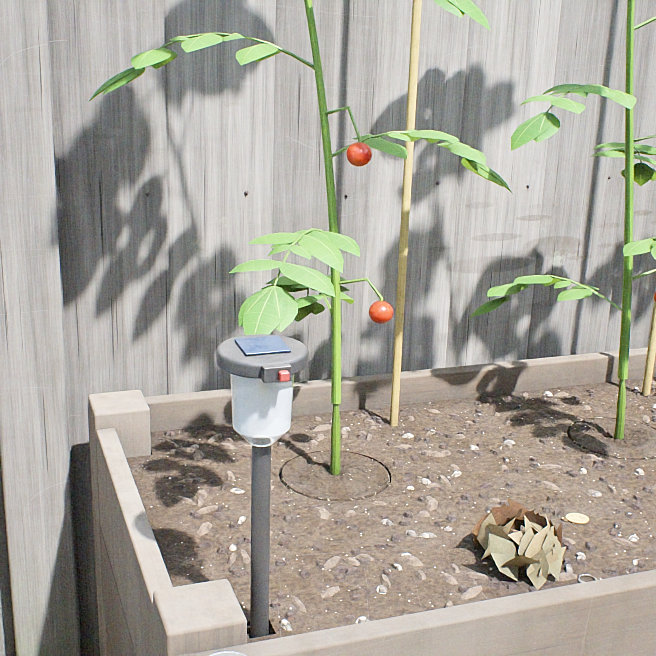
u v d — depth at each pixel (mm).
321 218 1456
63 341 1348
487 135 1506
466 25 1435
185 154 1368
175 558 1089
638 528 1182
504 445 1387
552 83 1507
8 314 1311
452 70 1450
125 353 1421
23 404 1354
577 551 1129
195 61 1334
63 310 1370
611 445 1398
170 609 888
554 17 1476
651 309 1700
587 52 1517
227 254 1426
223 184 1394
